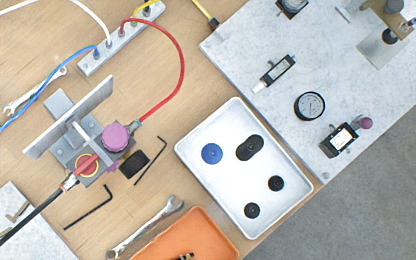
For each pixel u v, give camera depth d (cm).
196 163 121.2
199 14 123.1
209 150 120.5
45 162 121.6
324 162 120.0
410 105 120.6
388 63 121.0
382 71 121.0
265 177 121.0
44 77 122.5
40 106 122.2
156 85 122.4
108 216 121.1
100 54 120.5
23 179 121.4
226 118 121.6
